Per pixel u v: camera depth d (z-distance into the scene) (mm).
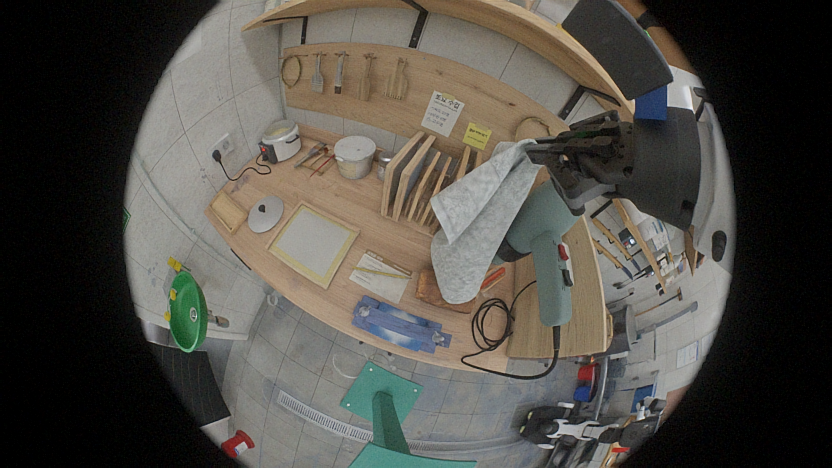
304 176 547
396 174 468
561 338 269
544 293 177
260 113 434
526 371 1093
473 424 742
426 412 773
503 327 460
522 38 201
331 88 457
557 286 163
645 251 322
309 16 204
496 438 643
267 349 668
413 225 560
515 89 347
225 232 322
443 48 320
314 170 567
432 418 747
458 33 274
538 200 211
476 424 743
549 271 182
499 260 321
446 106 450
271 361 632
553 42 134
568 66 195
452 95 418
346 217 516
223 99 206
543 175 515
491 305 482
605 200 476
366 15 243
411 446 551
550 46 158
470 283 304
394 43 326
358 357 910
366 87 410
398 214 513
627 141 58
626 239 338
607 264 724
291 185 509
